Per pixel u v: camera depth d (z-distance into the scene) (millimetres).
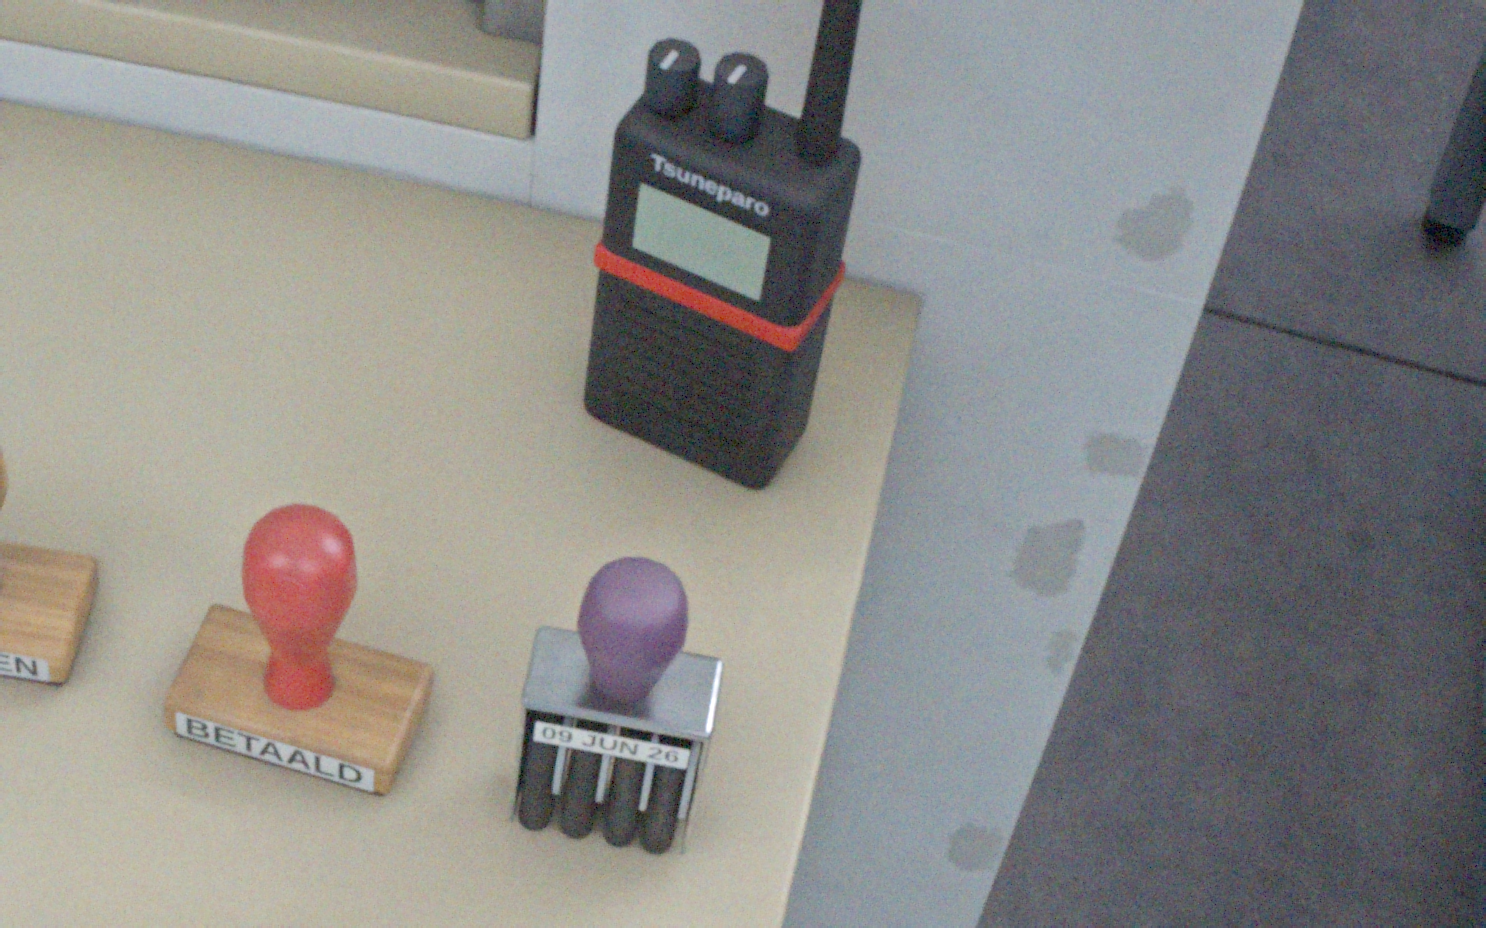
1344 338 2041
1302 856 1767
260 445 743
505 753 684
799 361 693
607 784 678
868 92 725
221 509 731
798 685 695
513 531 725
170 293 777
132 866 667
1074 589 858
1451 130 2187
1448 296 2070
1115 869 1764
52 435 747
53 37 805
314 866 666
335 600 634
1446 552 1917
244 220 794
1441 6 2285
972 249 759
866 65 718
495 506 730
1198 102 689
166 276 781
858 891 1029
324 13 784
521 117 775
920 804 974
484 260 783
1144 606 1889
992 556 858
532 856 667
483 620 708
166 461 741
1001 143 724
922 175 743
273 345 765
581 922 656
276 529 629
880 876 1017
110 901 661
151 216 795
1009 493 833
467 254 785
